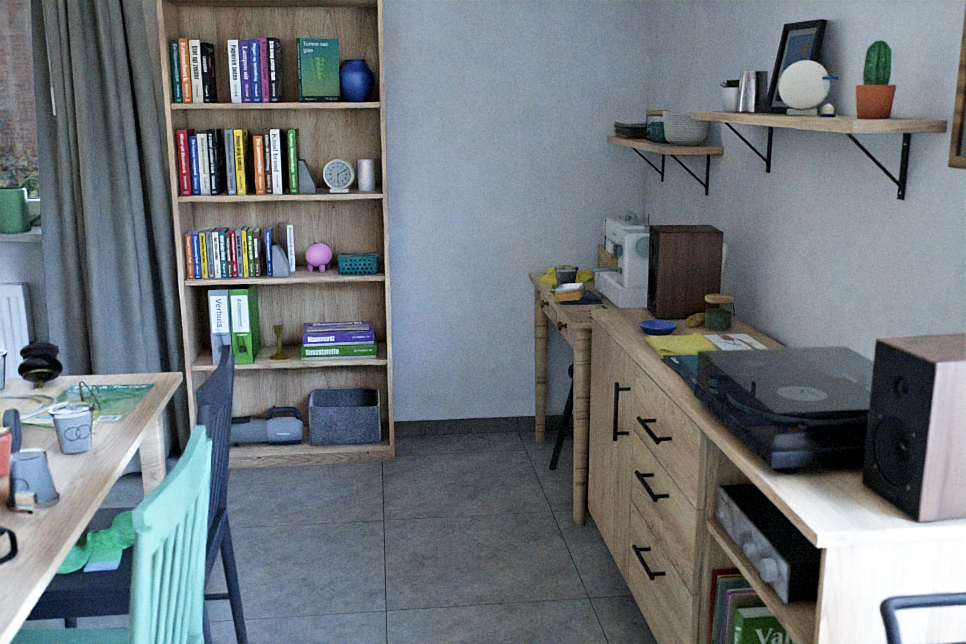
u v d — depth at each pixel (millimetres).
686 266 2840
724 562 2107
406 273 4016
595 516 3069
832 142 2380
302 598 2842
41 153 3527
